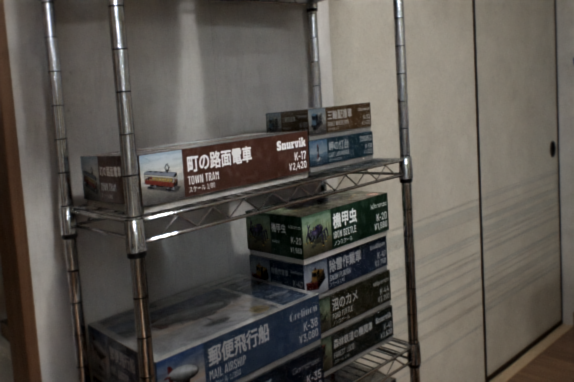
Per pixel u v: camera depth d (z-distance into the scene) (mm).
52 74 1085
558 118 2821
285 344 1129
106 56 1197
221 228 1405
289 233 1247
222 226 1406
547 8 2716
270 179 1113
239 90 1433
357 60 1766
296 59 1561
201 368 997
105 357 1099
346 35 1730
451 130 2129
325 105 1641
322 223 1256
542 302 2747
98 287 1196
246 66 1446
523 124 2576
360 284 1354
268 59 1494
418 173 1994
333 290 1297
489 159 2379
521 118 2562
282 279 1283
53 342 1136
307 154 1179
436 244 2078
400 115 1353
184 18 1322
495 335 2445
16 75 1079
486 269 2381
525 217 2609
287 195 1549
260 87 1478
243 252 1452
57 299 1139
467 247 2222
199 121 1355
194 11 1339
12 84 1074
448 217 2128
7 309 1167
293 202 1114
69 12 1143
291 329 1139
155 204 950
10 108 1065
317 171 1302
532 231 2659
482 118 2334
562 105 2805
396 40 1339
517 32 2520
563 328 2859
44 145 1116
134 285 897
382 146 1857
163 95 1289
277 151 1123
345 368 1530
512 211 2524
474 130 2239
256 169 1089
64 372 1152
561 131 2822
